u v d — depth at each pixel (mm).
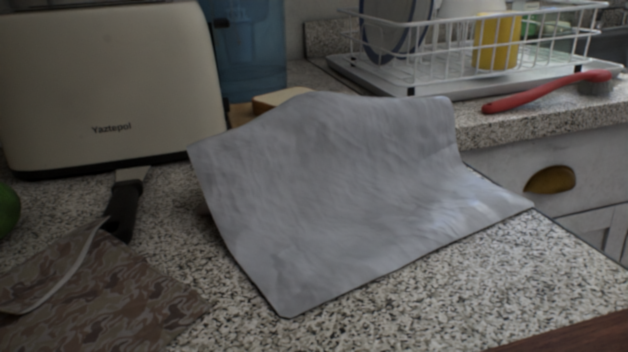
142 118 563
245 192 436
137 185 505
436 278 362
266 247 408
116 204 463
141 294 359
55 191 541
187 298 352
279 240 416
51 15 505
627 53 1278
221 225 420
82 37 516
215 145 445
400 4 862
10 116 531
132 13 523
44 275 382
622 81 842
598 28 1283
